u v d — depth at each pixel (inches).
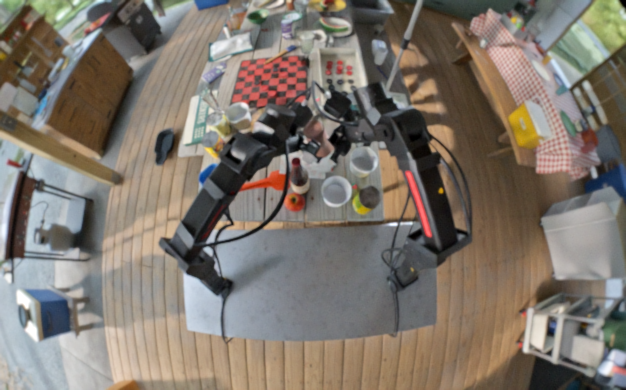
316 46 35.51
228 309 27.80
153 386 46.84
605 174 42.21
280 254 29.49
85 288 54.92
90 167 49.42
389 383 47.03
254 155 14.07
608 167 58.28
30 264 57.04
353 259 29.01
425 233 13.64
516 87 48.46
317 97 33.57
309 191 30.34
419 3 11.87
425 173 12.01
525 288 50.07
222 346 51.40
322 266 28.95
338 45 37.44
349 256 29.12
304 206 29.95
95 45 46.35
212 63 53.43
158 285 55.74
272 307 27.81
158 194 62.76
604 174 43.13
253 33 39.64
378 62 50.06
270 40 38.55
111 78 61.70
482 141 63.67
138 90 76.09
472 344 47.68
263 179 30.16
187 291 28.44
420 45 76.11
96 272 56.57
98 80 54.59
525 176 59.95
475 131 64.84
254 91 34.73
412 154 11.86
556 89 36.80
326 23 37.58
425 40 77.35
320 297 27.98
